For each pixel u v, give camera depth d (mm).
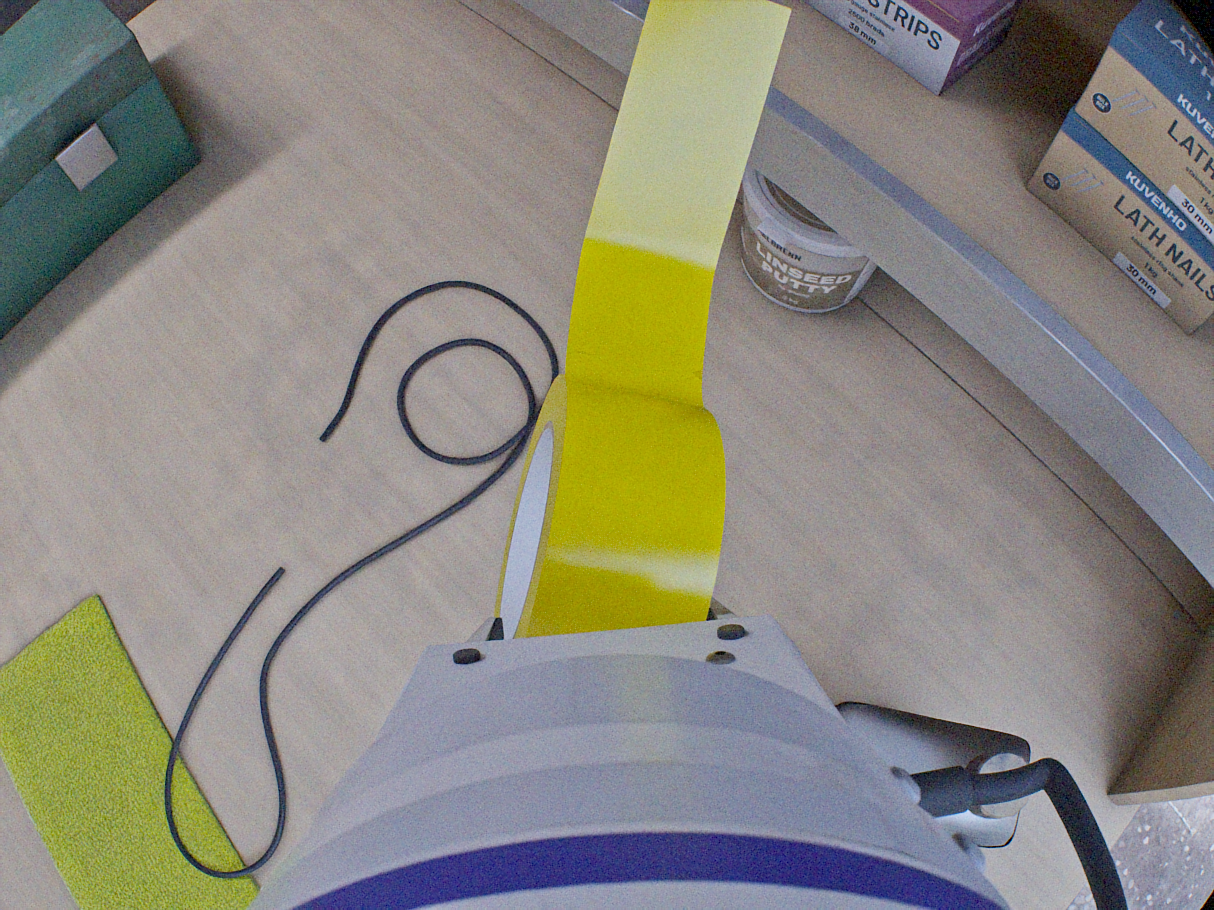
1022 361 364
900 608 618
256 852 570
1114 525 633
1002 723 589
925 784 154
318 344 694
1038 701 592
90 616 617
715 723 93
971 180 398
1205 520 324
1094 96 321
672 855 60
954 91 417
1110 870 131
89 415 679
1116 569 622
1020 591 619
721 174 322
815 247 589
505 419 670
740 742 85
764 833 64
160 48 817
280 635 615
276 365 689
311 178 747
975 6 366
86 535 646
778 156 396
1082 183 363
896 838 72
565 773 76
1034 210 392
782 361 681
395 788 85
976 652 606
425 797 78
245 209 739
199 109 782
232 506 652
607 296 324
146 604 628
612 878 57
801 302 675
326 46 802
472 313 699
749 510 644
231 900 552
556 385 313
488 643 207
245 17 824
